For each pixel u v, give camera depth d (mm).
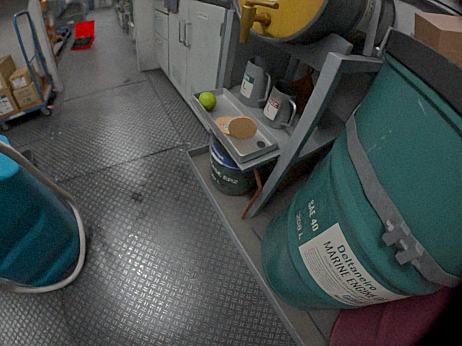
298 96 750
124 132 1310
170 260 768
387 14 397
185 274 729
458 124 110
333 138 716
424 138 171
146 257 765
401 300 307
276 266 634
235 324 579
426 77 153
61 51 2559
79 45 2626
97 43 2780
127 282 672
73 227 688
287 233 584
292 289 545
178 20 1112
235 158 586
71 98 1582
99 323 519
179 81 1408
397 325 243
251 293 677
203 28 873
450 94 116
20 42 869
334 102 931
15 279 396
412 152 193
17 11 934
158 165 1137
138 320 562
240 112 758
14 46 1106
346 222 330
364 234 279
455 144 119
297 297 537
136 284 672
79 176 1024
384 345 230
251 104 798
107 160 1127
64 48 2666
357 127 360
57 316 487
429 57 140
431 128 158
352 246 310
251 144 638
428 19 135
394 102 236
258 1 377
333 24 358
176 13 1107
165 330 546
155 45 1785
